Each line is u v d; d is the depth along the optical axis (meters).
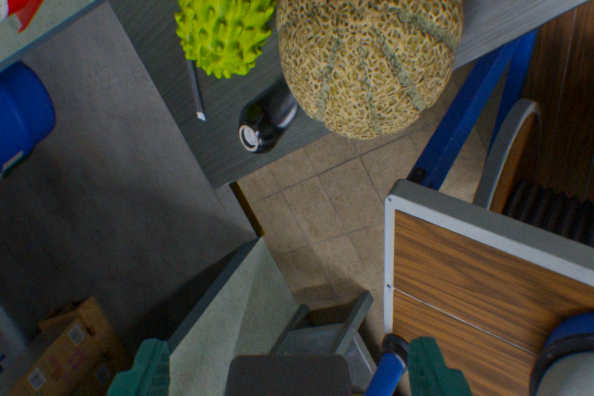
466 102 0.850
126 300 3.374
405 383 2.247
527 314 0.661
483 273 0.670
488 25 0.508
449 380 0.214
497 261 0.650
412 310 0.766
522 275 0.640
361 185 1.902
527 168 1.166
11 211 3.760
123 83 2.402
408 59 0.425
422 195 0.690
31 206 3.537
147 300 3.214
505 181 0.985
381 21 0.414
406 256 0.727
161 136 2.420
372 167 1.840
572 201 1.026
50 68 2.676
